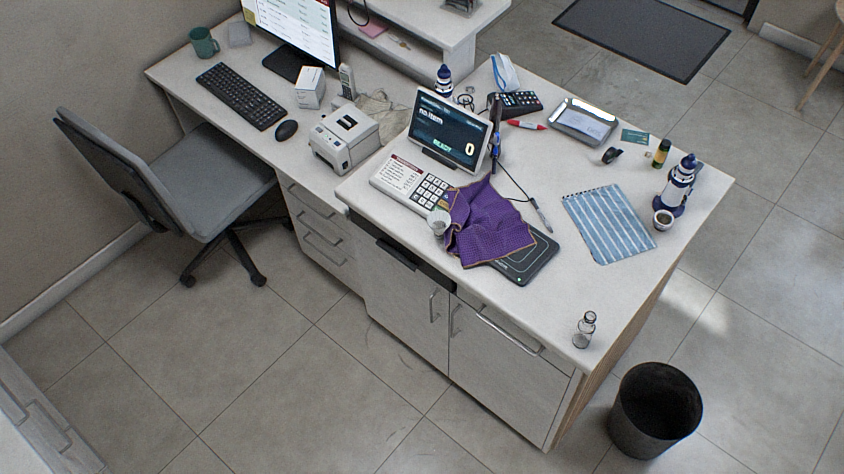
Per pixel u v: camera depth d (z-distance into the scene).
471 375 2.242
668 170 1.929
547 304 1.676
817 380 2.487
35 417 1.920
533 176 1.923
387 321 2.476
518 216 1.802
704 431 2.381
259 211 2.993
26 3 2.014
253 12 2.400
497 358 1.983
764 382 2.485
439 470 2.315
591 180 1.911
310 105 2.307
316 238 2.519
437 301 2.004
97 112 2.412
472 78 2.171
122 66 2.391
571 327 1.637
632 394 2.404
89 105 2.371
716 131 3.240
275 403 2.466
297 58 2.466
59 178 2.436
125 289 2.764
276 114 2.285
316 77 2.280
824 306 2.669
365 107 2.302
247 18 2.448
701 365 2.529
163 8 2.395
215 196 2.453
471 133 1.788
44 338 2.637
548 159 1.960
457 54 2.049
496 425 2.405
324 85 2.356
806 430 2.378
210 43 2.450
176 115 2.684
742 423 2.396
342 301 2.715
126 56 2.382
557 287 1.705
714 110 3.324
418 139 1.904
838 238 2.861
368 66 2.452
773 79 3.450
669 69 3.498
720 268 2.781
